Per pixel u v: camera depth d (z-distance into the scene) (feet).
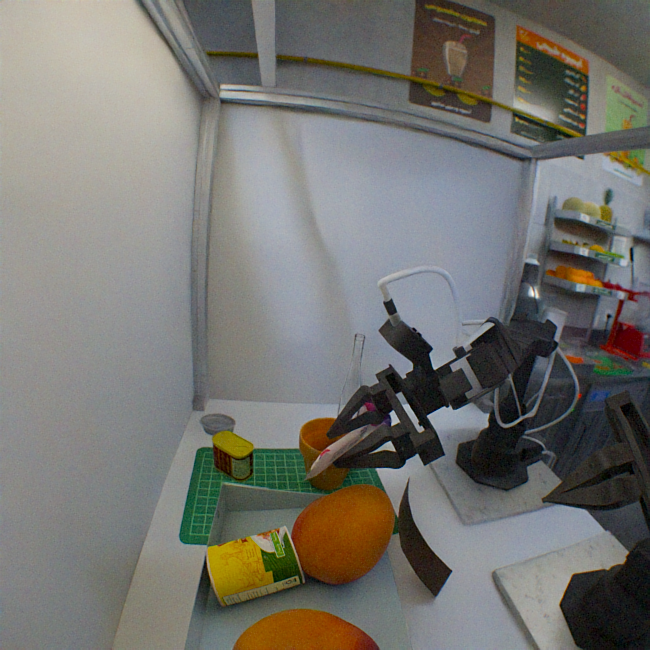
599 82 4.958
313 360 3.418
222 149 2.685
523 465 2.605
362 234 3.087
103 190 1.173
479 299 3.455
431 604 1.484
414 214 3.085
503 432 2.528
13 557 0.614
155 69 1.390
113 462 1.383
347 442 1.259
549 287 6.261
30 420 0.800
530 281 5.018
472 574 1.668
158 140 1.664
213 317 3.147
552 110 5.101
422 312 3.411
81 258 1.082
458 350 1.224
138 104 1.314
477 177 3.038
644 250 6.312
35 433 0.820
